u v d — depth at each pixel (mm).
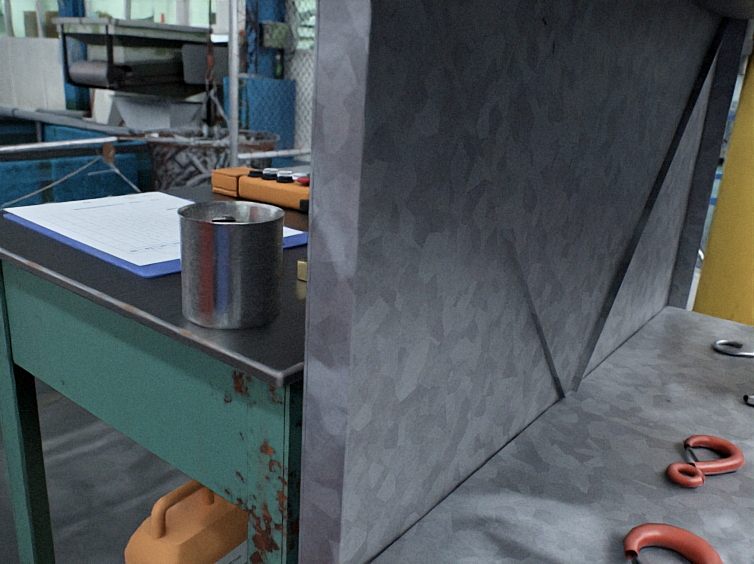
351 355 377
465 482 632
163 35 6832
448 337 539
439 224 485
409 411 516
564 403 800
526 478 644
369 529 511
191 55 7125
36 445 856
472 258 539
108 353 620
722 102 1069
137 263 608
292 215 860
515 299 631
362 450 474
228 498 546
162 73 7094
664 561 542
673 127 939
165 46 7083
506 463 667
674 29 832
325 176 359
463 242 521
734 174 1929
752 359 969
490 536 559
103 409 650
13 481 832
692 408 807
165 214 806
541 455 686
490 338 606
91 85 7332
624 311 964
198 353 529
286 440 475
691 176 1103
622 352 964
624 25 689
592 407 794
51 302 670
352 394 447
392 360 478
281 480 489
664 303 1171
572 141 650
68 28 6889
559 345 766
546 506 604
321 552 430
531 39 530
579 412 780
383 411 485
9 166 5107
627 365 920
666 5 784
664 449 712
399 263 454
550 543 555
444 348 538
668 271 1135
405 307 474
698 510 611
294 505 498
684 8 845
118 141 4773
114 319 599
